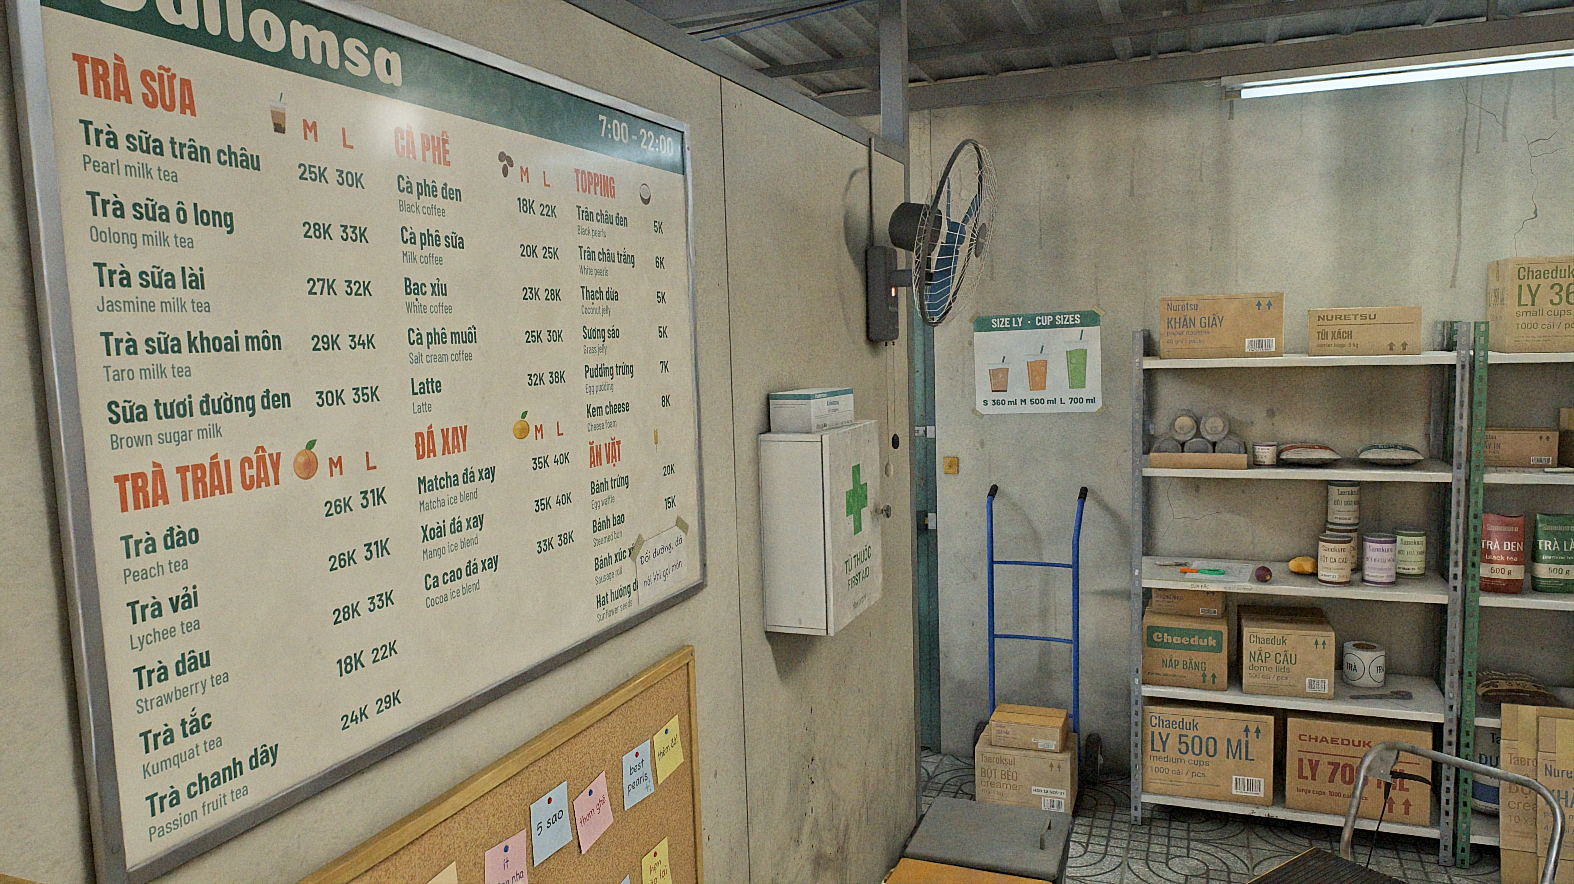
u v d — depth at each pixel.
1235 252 4.033
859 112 3.966
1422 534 3.735
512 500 1.241
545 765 1.306
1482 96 3.697
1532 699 3.509
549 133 1.302
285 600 0.940
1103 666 4.380
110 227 0.789
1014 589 4.479
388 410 1.055
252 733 0.910
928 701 4.702
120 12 0.794
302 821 0.974
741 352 1.858
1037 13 3.547
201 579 0.862
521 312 1.254
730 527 1.823
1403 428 3.895
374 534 1.039
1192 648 3.860
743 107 1.855
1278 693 3.773
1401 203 3.820
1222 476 3.722
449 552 1.140
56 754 0.767
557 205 1.319
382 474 1.048
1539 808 3.432
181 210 0.842
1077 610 4.182
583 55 1.389
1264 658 3.773
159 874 0.826
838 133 2.315
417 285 1.091
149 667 0.821
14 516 0.738
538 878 1.295
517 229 1.245
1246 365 3.655
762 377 1.944
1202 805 3.868
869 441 2.099
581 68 1.385
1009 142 4.288
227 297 0.882
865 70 4.241
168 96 0.831
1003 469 4.441
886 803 2.707
